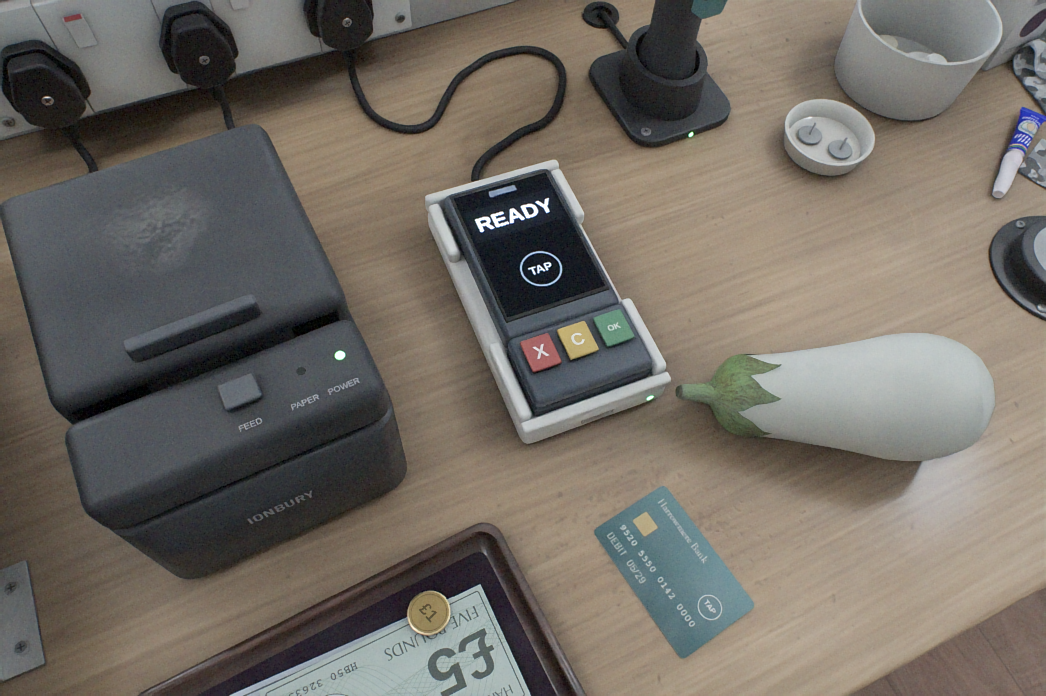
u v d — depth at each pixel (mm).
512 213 531
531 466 494
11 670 425
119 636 437
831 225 594
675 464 499
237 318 377
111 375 368
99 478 347
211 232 407
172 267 396
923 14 668
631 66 614
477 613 441
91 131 605
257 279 395
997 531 488
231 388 364
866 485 498
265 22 571
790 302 560
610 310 500
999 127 649
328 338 384
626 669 440
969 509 493
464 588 452
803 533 481
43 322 379
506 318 493
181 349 376
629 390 489
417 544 468
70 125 550
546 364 475
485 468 492
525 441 491
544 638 434
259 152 433
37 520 465
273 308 388
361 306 543
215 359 441
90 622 440
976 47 640
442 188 595
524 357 481
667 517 482
